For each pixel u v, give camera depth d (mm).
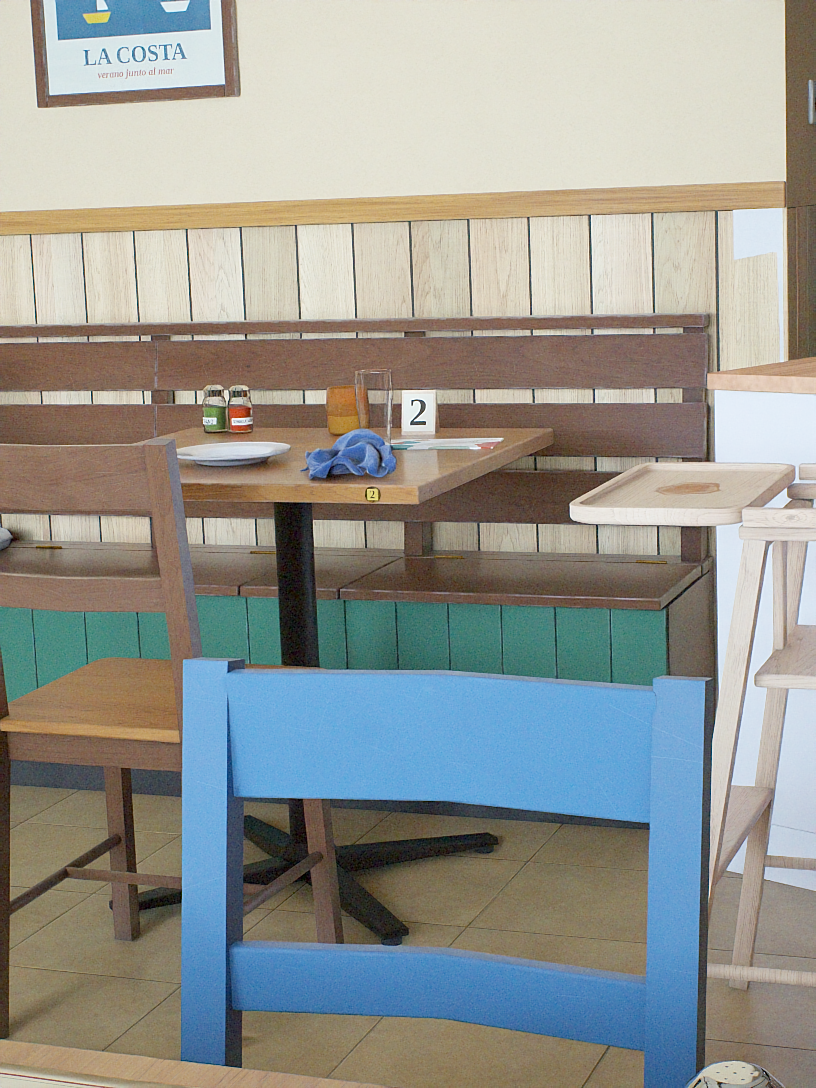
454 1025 2909
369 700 1343
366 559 4122
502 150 4029
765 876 3464
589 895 3422
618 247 3982
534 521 4036
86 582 2743
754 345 3924
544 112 3987
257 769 1366
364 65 4097
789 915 3292
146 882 3046
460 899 3427
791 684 2515
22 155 4392
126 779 3245
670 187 3910
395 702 1339
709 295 3937
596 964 3117
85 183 4352
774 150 3849
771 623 3380
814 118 4080
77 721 2845
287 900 3456
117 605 2739
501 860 3618
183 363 4295
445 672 1337
